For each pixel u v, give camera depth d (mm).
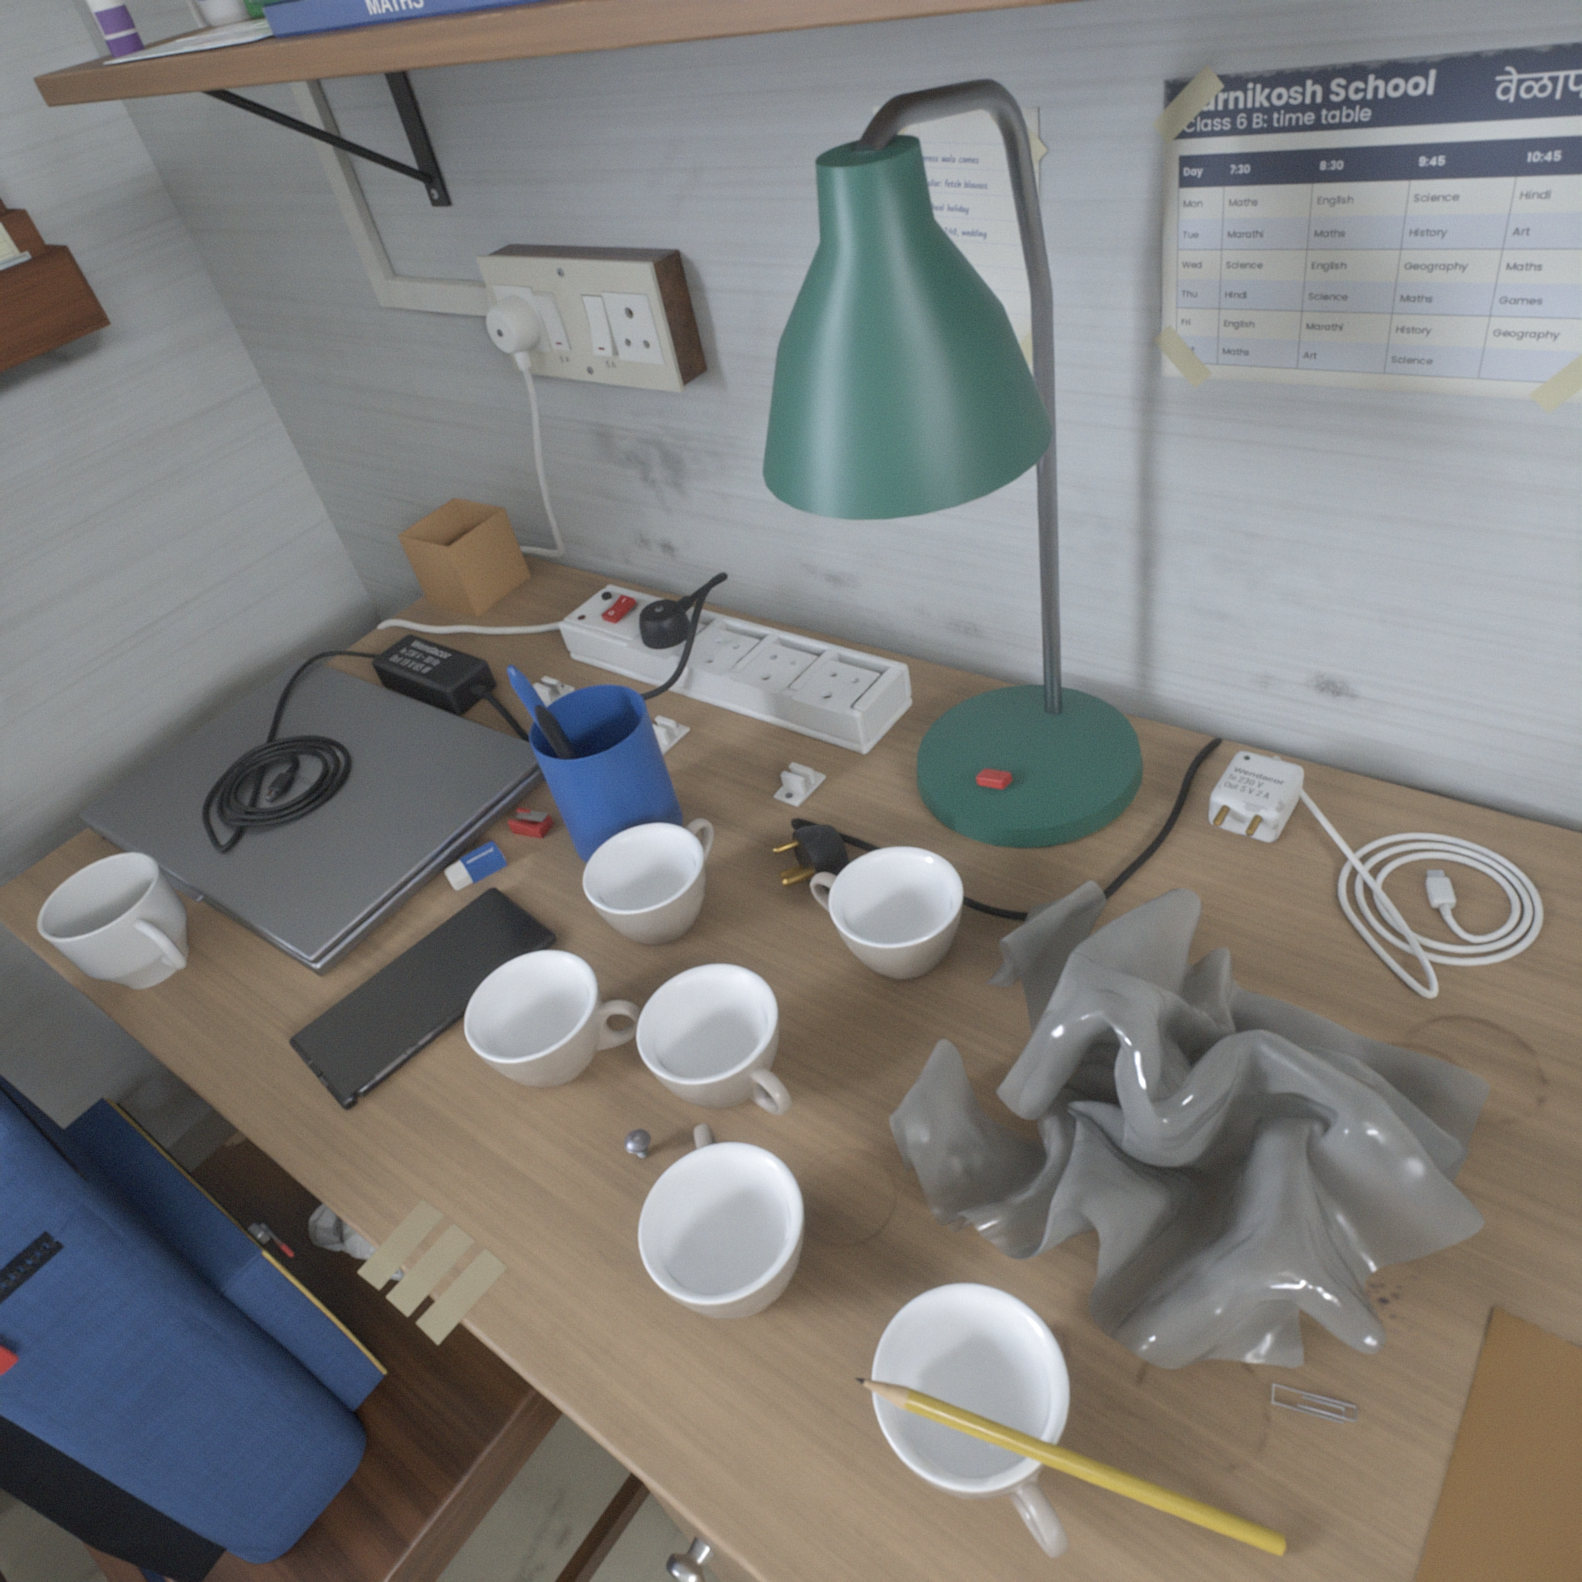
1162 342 628
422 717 905
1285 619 690
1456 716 663
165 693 1297
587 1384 510
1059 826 693
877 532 852
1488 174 495
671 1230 524
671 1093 619
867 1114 587
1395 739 696
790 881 688
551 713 676
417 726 897
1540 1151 510
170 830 853
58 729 1217
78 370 1137
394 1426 810
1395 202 522
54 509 1155
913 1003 634
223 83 632
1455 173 501
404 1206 597
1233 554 684
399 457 1205
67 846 900
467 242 927
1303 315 576
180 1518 689
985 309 465
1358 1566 411
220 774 897
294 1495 743
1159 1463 446
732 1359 507
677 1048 615
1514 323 523
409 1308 875
